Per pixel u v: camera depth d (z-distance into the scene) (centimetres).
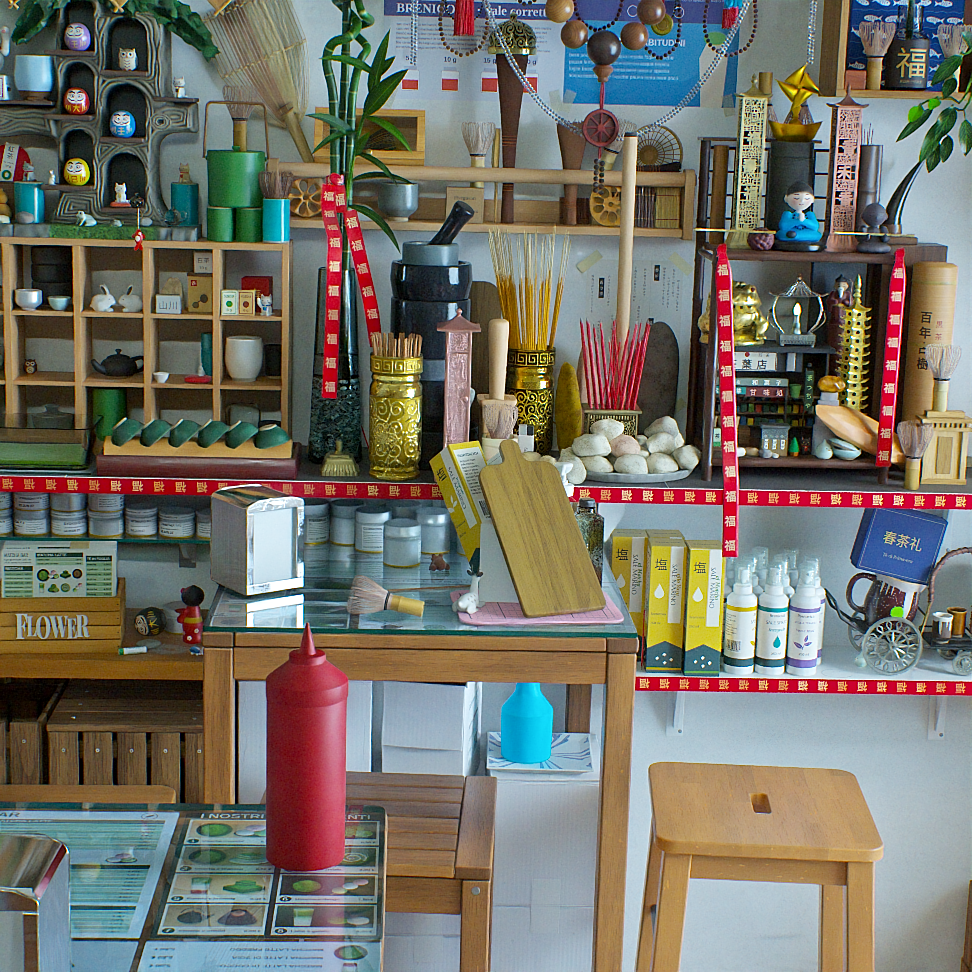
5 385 318.4
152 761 298.0
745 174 302.9
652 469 300.6
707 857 275.3
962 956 347.3
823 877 275.1
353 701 301.2
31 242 299.2
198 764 298.5
